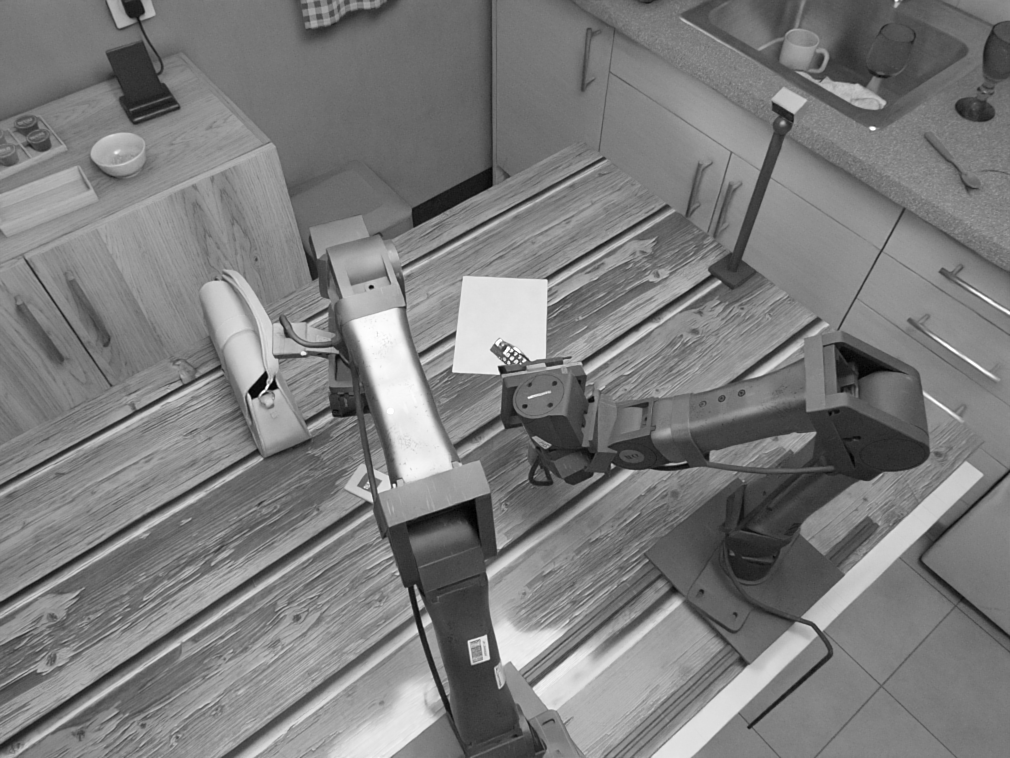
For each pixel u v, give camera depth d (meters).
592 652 1.014
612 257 1.422
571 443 0.849
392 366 0.674
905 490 1.149
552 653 0.997
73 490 1.150
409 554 0.653
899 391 0.729
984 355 1.559
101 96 1.671
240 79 1.916
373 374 0.670
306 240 2.025
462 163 2.625
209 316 1.178
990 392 1.595
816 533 1.110
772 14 1.966
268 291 1.823
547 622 1.037
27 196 1.478
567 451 0.870
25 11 1.534
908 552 2.012
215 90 1.683
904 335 1.687
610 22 1.841
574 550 1.095
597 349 1.300
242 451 1.188
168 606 1.049
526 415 0.827
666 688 0.988
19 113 1.646
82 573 1.076
